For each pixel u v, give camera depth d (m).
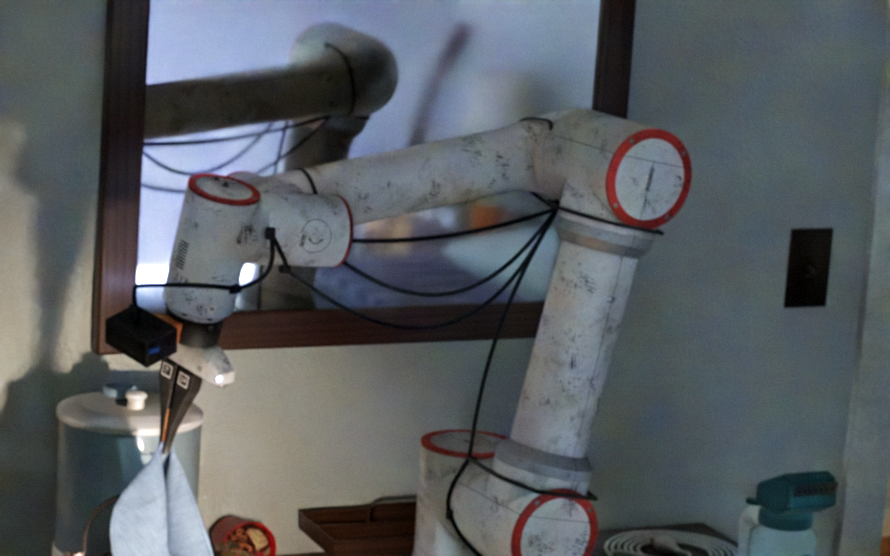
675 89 3.538
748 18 3.564
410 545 3.300
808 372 3.727
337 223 2.841
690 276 3.610
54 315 3.233
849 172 3.686
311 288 2.866
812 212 3.673
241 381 3.358
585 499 3.011
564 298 2.993
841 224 3.699
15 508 3.263
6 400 3.229
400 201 2.997
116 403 3.129
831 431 3.767
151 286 2.756
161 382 2.875
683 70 3.537
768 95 3.603
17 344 3.220
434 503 3.121
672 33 3.518
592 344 2.991
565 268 2.996
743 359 3.676
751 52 3.577
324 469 3.435
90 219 3.227
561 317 2.993
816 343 3.723
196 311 2.799
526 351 3.525
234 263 2.794
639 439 3.630
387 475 3.476
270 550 3.321
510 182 3.071
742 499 3.725
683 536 3.590
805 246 3.674
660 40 3.513
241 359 3.352
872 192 3.702
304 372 3.393
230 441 3.369
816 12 3.608
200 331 2.818
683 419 3.654
